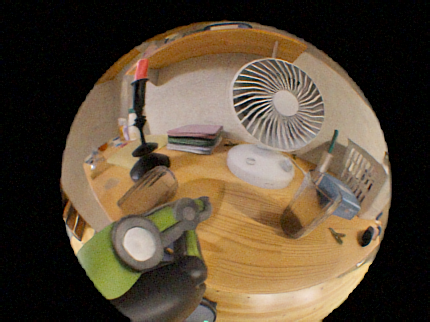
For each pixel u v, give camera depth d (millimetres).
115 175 211
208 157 312
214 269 104
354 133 193
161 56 115
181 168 258
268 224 161
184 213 50
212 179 235
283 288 77
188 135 284
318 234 139
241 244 134
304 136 195
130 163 255
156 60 130
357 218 149
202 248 124
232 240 138
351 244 91
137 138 492
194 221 55
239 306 426
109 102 301
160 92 353
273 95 130
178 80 307
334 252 98
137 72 59
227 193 207
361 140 175
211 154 329
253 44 95
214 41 92
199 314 250
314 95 112
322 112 121
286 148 203
